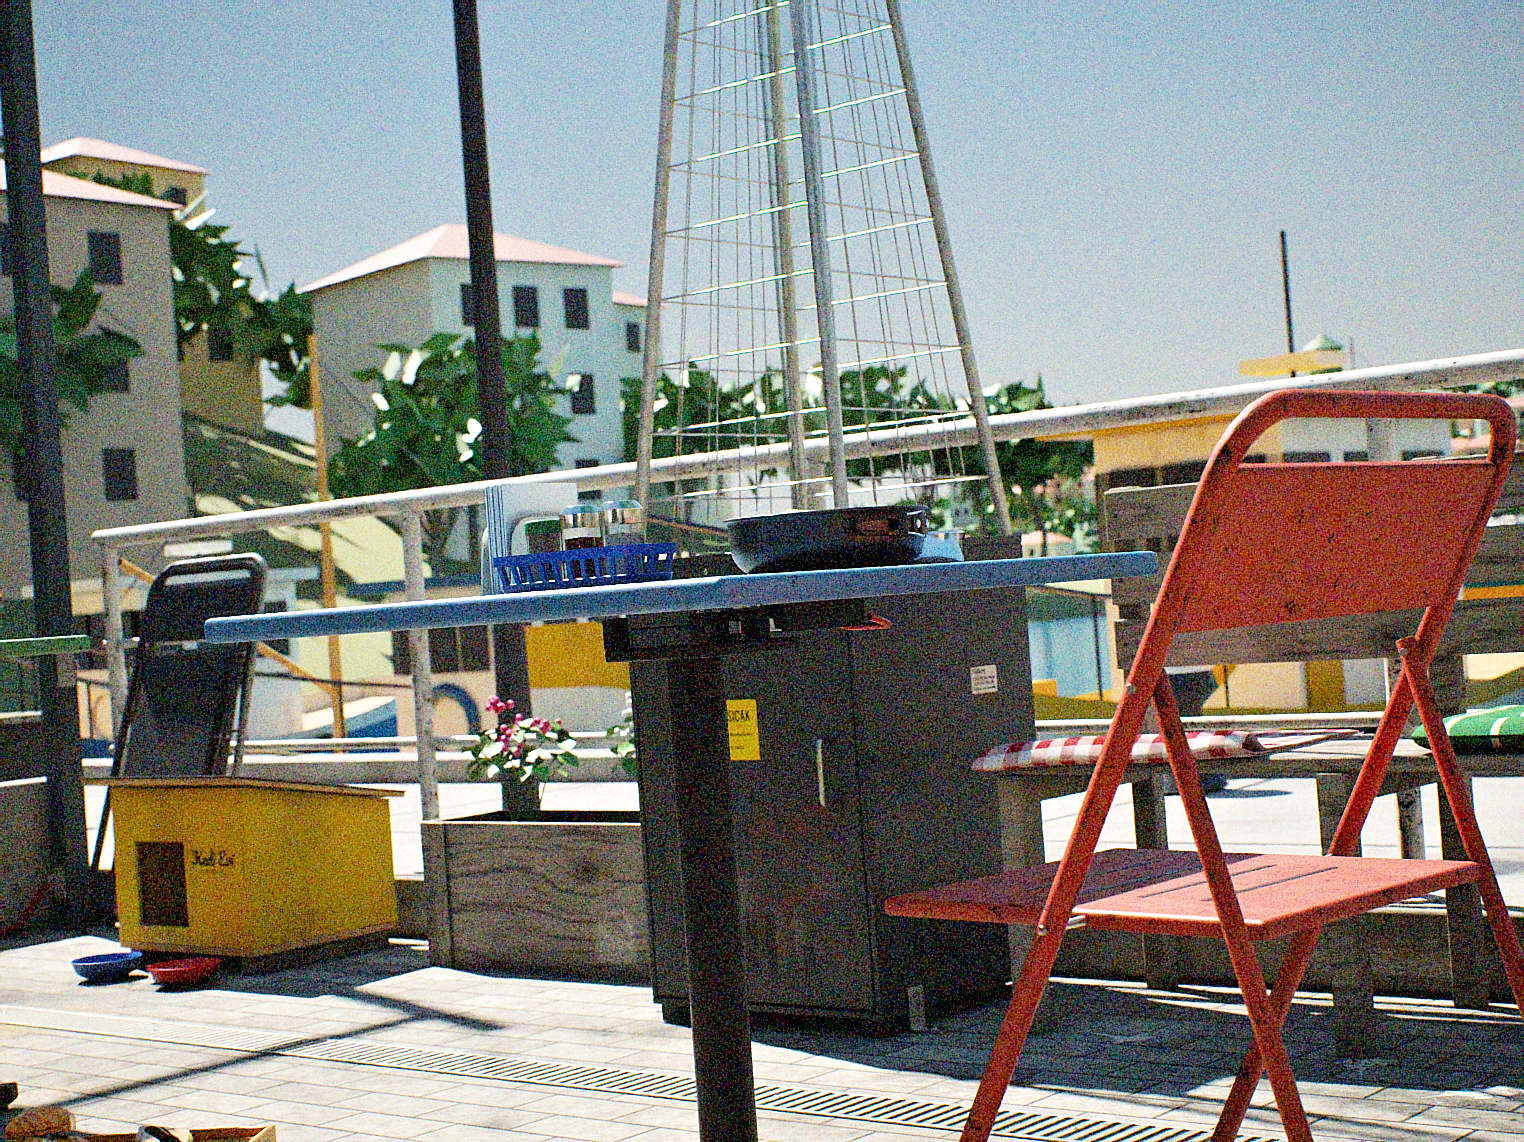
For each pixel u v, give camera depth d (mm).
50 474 6025
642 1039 3869
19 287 6033
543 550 2338
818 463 4631
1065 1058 3469
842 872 3752
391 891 5206
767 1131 3135
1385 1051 3356
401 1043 3994
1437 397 1860
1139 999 3905
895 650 3801
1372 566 1906
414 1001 4430
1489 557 3559
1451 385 3776
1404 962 3777
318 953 5065
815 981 3796
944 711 3894
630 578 2228
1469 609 3583
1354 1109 3018
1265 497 1739
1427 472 1901
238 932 4940
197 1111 3543
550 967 4650
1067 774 3623
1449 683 3627
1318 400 1726
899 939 3759
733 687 3888
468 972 4746
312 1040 4068
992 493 4095
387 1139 3254
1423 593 1993
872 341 3893
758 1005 3878
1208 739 3418
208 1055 4014
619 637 2392
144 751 5867
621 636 2395
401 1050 3908
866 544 2181
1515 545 3532
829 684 3756
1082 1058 3461
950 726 3904
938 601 3901
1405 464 1878
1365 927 3336
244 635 2312
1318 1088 3152
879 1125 3122
